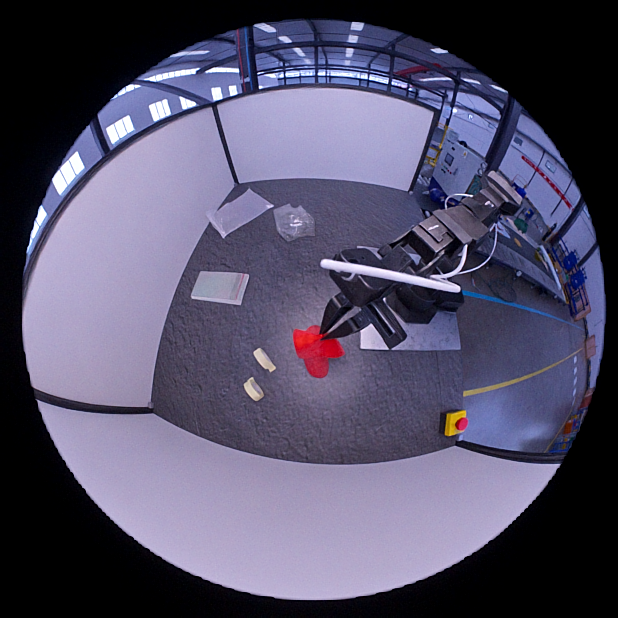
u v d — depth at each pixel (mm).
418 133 455
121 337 308
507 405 1001
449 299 459
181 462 204
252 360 465
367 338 475
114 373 262
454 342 458
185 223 546
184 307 532
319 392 432
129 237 300
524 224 1690
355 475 287
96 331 214
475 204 161
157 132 202
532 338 1269
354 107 413
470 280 1636
